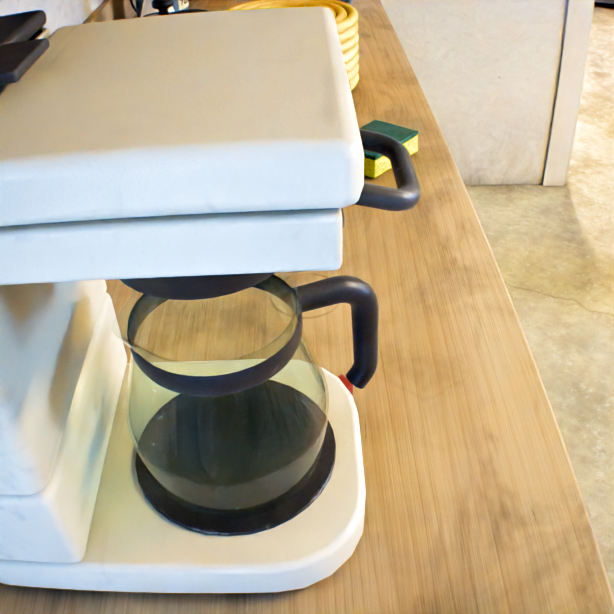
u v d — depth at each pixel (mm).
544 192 2576
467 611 410
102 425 458
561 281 2136
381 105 1023
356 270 696
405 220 767
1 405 307
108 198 235
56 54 322
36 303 351
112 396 487
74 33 350
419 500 480
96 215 240
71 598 421
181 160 228
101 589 415
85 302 435
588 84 3511
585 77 3598
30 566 400
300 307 397
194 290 317
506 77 2339
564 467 496
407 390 565
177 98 262
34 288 349
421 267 697
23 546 382
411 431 531
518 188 2600
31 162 228
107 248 248
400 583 429
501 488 485
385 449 518
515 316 634
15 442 323
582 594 411
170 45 318
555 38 2239
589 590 413
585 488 1519
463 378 574
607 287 2107
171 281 312
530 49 2268
